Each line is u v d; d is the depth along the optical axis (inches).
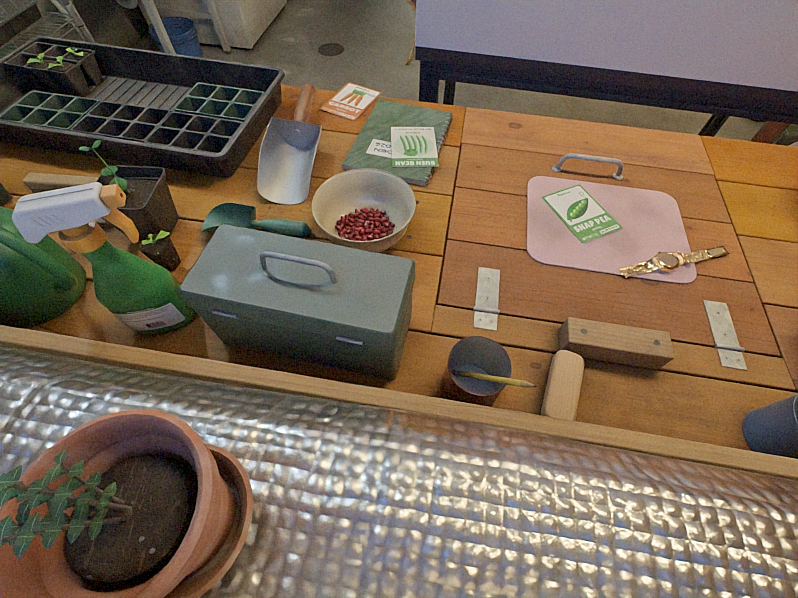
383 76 97.01
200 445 6.33
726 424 19.20
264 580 7.99
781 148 31.14
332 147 29.67
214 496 6.17
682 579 8.11
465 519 8.57
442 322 21.80
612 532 8.50
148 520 6.26
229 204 24.32
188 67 32.04
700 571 8.19
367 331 15.74
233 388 11.35
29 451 9.21
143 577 6.75
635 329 20.20
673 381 20.32
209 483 6.05
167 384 11.10
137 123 26.87
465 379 19.89
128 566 5.98
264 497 8.79
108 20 93.79
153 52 31.69
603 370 20.54
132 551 6.07
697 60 31.12
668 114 91.63
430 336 21.32
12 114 27.45
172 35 93.65
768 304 23.25
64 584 5.87
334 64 99.40
